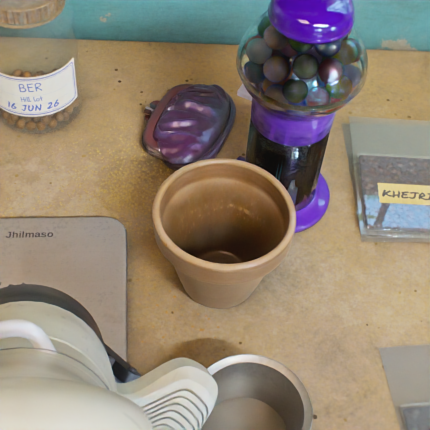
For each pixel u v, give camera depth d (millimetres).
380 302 724
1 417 170
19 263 709
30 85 768
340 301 723
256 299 720
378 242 764
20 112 797
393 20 905
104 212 770
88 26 910
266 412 652
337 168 818
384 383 676
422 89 895
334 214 782
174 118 821
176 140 805
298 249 755
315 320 710
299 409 612
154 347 686
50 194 780
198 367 359
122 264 714
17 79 762
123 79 882
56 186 787
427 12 897
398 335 704
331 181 807
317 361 685
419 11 895
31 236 727
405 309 721
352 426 651
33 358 273
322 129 683
